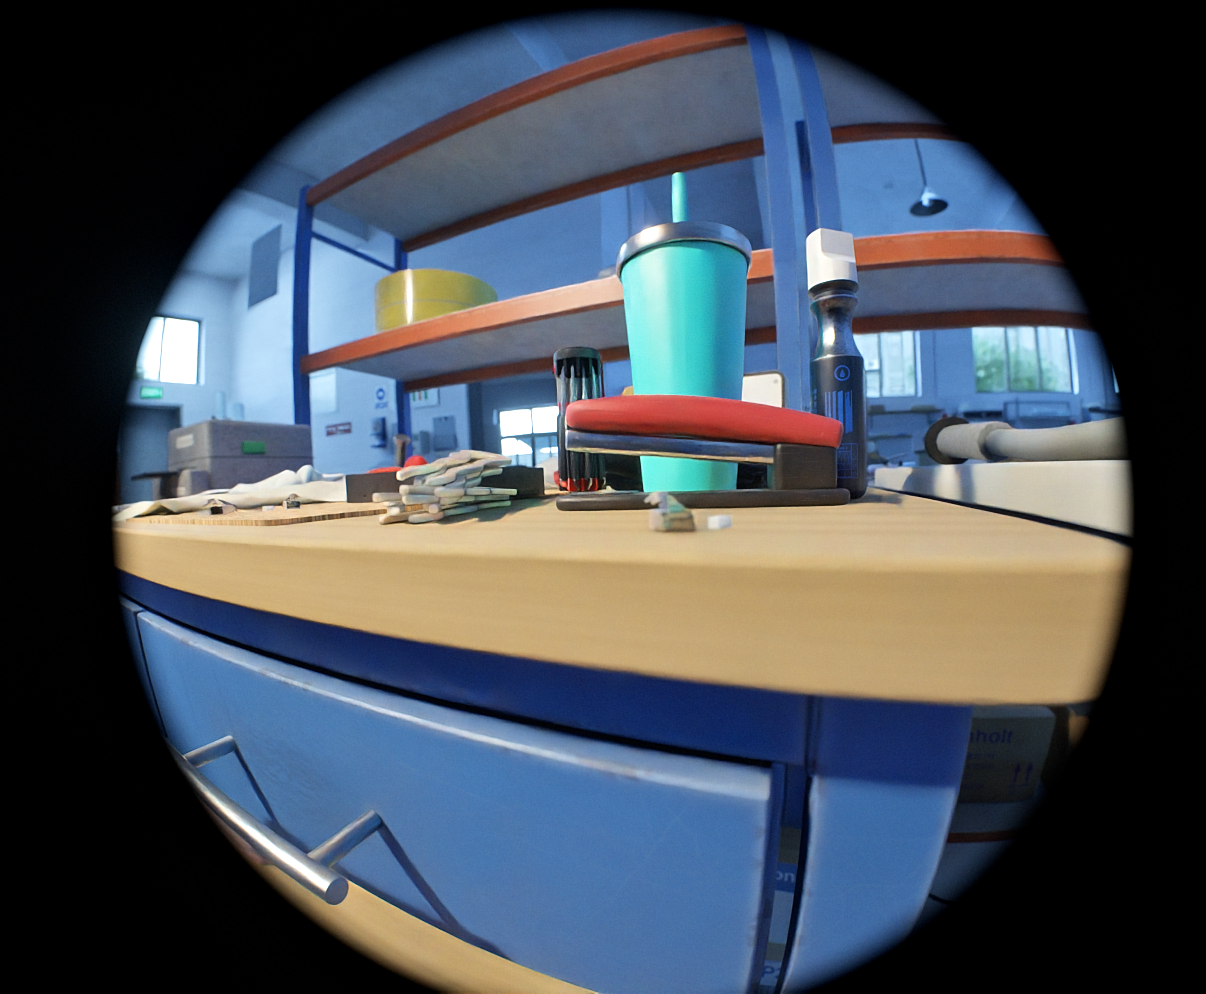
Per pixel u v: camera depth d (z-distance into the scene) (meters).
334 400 4.938
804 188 1.051
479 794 0.150
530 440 9.991
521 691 0.156
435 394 4.378
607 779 0.130
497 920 0.156
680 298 0.281
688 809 0.121
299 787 0.196
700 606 0.094
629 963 0.135
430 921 0.172
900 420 7.200
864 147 3.803
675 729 0.137
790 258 0.727
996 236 0.606
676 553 0.096
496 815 0.148
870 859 0.113
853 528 0.124
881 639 0.082
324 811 0.190
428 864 0.166
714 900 0.121
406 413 1.596
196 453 0.779
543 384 9.534
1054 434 0.232
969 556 0.078
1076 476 0.172
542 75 0.854
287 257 5.139
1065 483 0.182
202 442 0.766
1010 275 0.742
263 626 0.215
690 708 0.134
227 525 0.215
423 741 0.157
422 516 0.188
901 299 0.921
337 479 0.509
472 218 1.416
